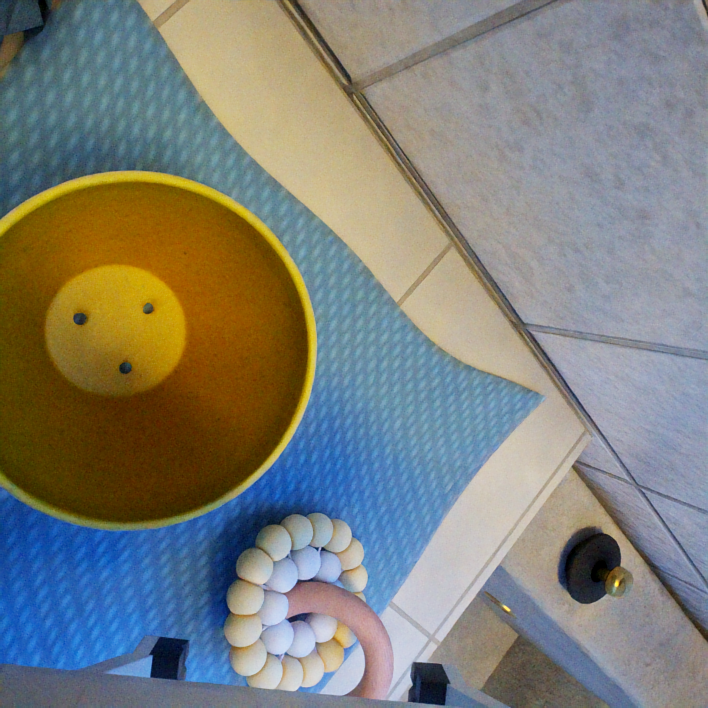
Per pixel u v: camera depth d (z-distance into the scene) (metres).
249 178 0.247
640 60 0.162
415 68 0.225
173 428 0.223
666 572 0.494
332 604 0.262
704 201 0.184
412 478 0.310
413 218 0.287
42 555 0.235
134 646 0.258
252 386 0.217
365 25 0.226
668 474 0.349
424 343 0.300
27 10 0.172
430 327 0.302
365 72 0.248
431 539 0.324
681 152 0.176
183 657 0.199
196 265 0.221
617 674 0.492
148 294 0.233
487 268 0.305
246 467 0.196
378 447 0.298
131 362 0.234
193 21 0.229
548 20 0.172
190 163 0.236
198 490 0.194
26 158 0.211
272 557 0.255
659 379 0.277
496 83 0.204
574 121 0.194
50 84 0.211
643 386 0.292
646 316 0.247
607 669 0.488
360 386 0.287
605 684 0.560
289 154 0.255
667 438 0.316
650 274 0.226
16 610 0.234
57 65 0.211
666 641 0.513
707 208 0.185
